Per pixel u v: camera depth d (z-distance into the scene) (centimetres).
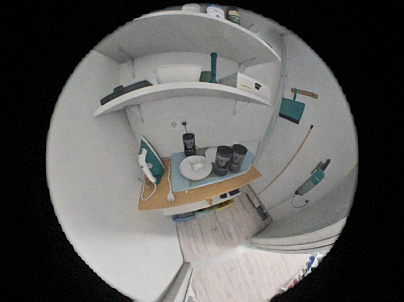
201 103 43.2
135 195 32.6
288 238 19.2
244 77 19.0
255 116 59.6
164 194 37.4
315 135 23.2
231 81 22.7
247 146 84.5
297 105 29.0
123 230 14.6
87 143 8.7
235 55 18.8
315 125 20.8
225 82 26.3
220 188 41.3
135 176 37.6
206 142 64.8
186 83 16.0
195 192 39.4
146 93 14.2
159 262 18.9
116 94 11.3
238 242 61.3
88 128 8.3
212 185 42.9
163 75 14.6
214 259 46.9
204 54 21.1
